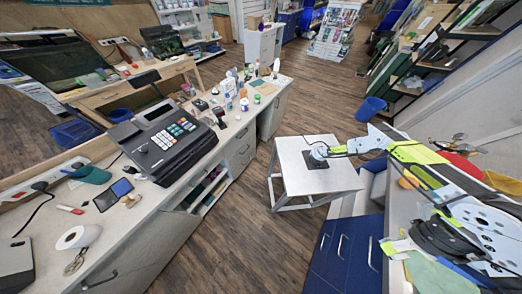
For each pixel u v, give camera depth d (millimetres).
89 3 1363
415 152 310
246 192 1523
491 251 221
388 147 346
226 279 1089
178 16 3038
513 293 214
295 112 2451
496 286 245
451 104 1499
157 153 624
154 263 911
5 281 446
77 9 1331
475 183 256
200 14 3385
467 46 1696
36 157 1756
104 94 1359
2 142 1890
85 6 1354
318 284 873
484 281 251
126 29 1613
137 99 2016
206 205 1304
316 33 5798
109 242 540
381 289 525
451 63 1660
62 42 1228
